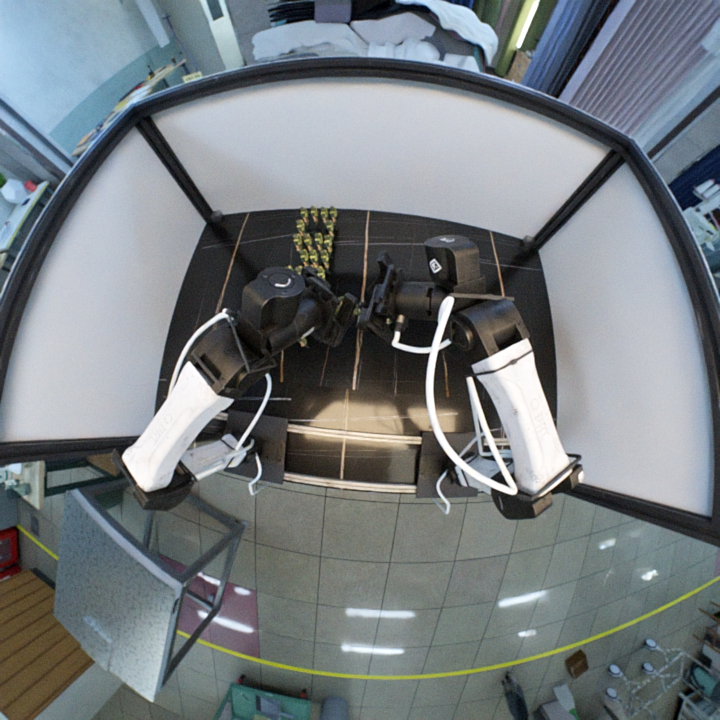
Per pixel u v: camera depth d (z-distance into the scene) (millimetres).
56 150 1048
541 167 498
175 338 764
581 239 578
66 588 486
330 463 692
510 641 1071
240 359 268
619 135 284
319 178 710
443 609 1182
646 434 344
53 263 288
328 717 798
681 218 234
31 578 910
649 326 358
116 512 1270
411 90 377
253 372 286
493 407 721
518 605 1152
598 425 511
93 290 416
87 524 572
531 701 877
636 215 349
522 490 251
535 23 1259
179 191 643
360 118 475
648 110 577
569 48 529
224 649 1059
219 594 1095
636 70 448
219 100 380
